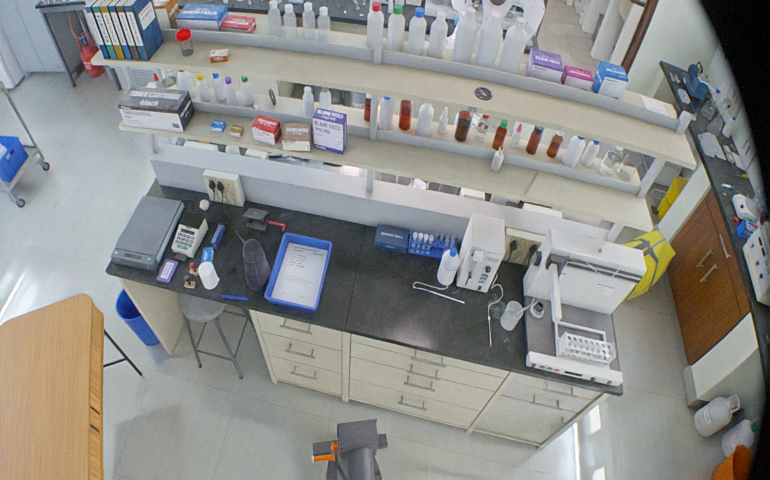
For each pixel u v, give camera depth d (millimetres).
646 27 2960
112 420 2430
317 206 2025
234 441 2378
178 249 1927
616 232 1724
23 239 3156
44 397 1703
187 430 2408
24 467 1549
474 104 1341
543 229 1813
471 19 1335
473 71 1398
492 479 2264
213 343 2690
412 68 1444
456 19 2932
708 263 2410
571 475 2258
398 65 1453
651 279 2687
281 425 2424
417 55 1415
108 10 1363
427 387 2056
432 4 2994
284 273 1891
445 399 2111
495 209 1871
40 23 3781
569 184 1588
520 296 1831
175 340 2655
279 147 1690
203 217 2070
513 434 2271
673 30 2878
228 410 2469
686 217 2695
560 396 1819
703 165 2485
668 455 2282
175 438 2384
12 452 1577
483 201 1895
